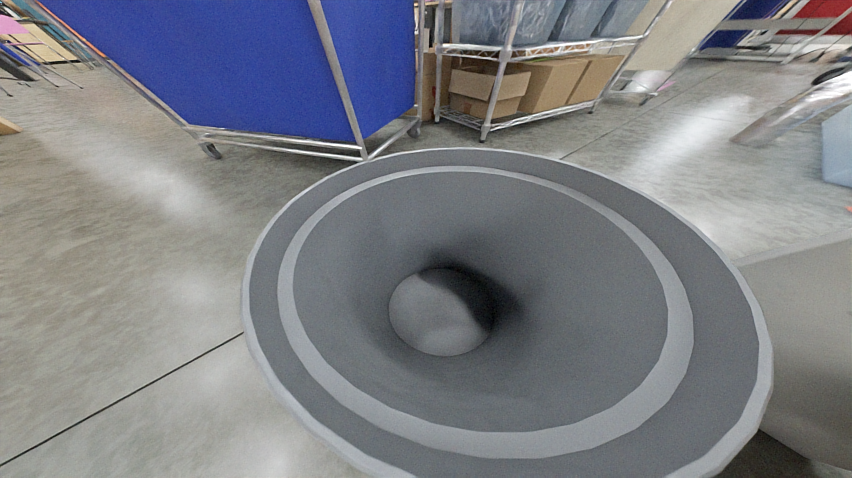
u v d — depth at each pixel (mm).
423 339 395
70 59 4948
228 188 805
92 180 885
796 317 189
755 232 562
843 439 231
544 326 232
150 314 453
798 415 248
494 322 412
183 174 896
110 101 1943
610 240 173
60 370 382
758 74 1869
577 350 156
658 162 839
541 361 176
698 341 101
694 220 602
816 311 177
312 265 173
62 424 329
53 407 344
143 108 1719
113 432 320
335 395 93
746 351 83
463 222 322
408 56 724
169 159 1007
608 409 89
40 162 1031
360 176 207
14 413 340
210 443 308
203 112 739
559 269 236
